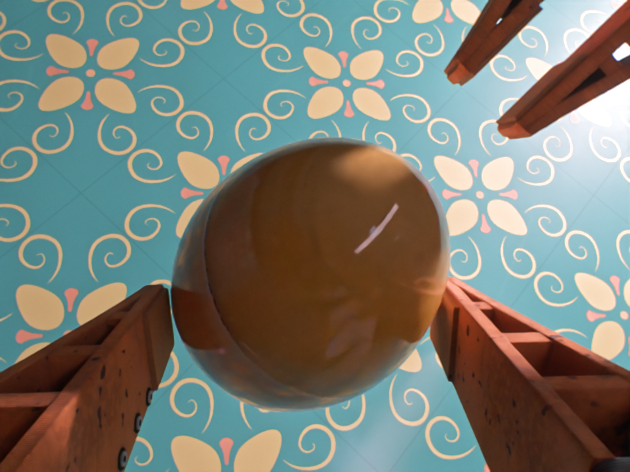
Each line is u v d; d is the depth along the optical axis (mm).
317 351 88
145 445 292
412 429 316
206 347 100
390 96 392
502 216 373
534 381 72
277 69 385
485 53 98
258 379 97
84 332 92
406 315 88
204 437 298
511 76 415
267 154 99
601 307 361
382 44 406
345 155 88
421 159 378
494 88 408
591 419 73
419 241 85
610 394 71
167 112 360
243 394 105
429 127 388
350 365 91
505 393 80
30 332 302
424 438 315
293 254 83
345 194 83
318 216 82
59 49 364
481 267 357
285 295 85
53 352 85
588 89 97
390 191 84
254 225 87
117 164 343
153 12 385
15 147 336
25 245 317
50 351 84
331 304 84
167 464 291
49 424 64
